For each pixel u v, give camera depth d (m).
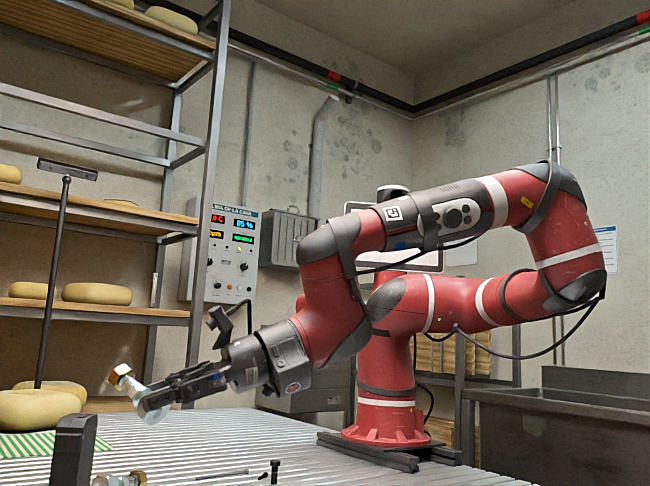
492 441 2.096
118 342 2.250
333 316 0.796
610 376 2.306
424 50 3.253
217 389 0.700
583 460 1.817
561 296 0.887
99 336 2.207
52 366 2.091
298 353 0.766
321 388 2.485
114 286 2.003
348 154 3.148
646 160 2.338
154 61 2.249
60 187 2.179
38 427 1.321
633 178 2.369
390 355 1.240
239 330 2.596
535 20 2.893
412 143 3.495
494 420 2.101
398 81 3.480
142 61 2.254
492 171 2.967
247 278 2.528
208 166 2.046
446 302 1.208
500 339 2.771
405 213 0.815
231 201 2.646
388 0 2.795
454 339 2.553
